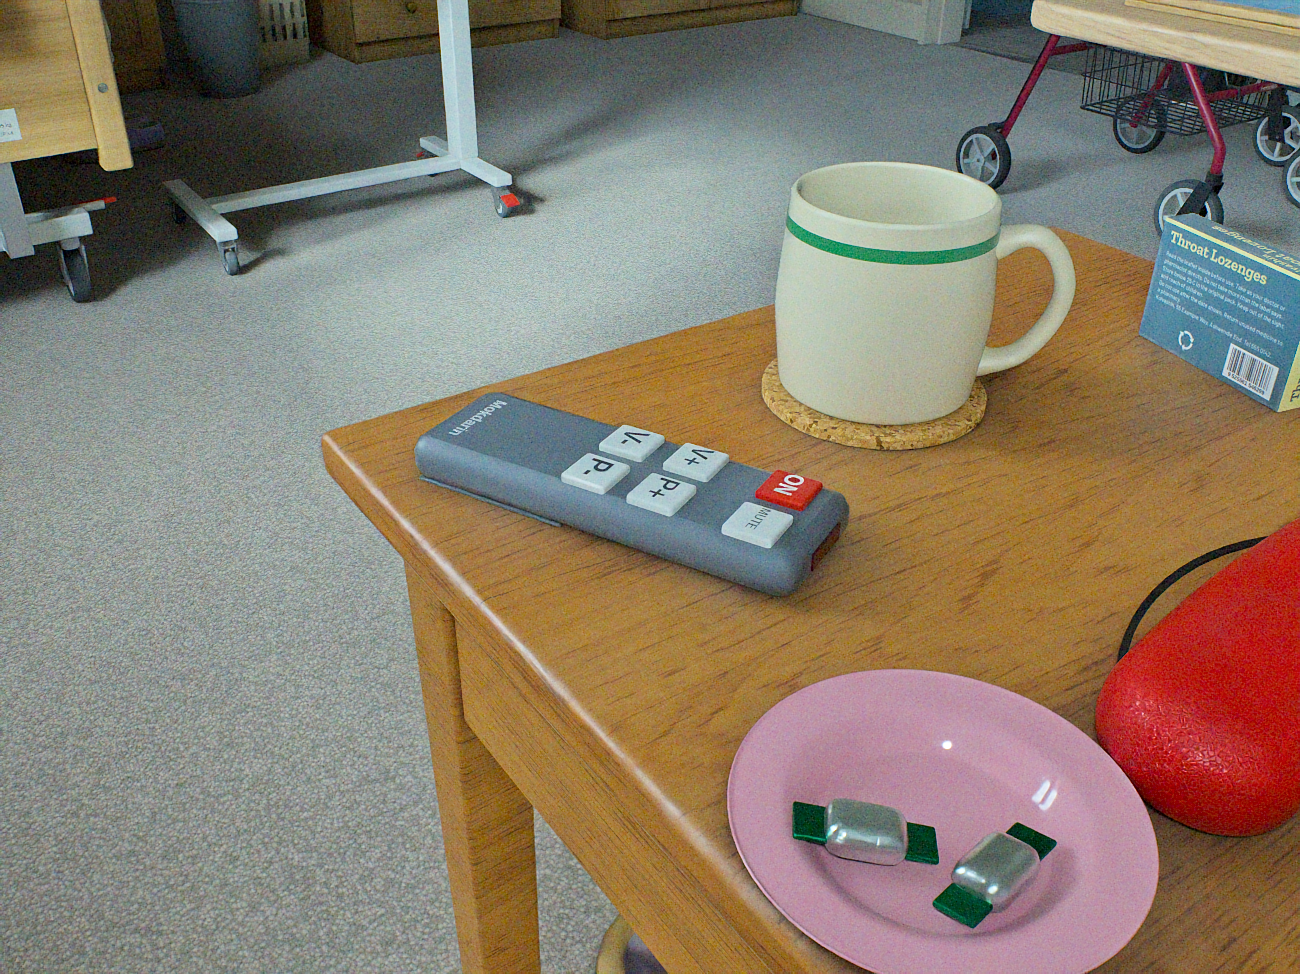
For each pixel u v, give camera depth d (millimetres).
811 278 478
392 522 456
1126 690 318
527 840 613
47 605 1409
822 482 473
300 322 2114
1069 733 331
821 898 284
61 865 1078
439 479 463
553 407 526
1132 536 442
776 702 363
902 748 338
